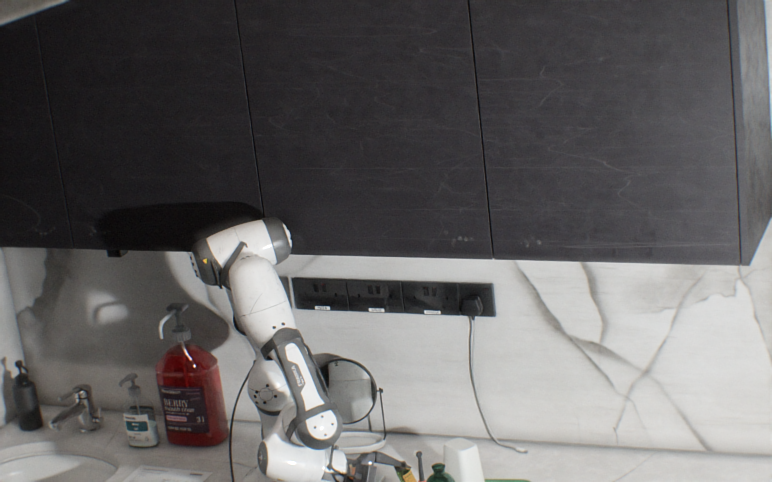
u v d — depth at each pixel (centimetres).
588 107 303.9
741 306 342.7
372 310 378.0
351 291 378.5
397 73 316.9
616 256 312.2
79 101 348.7
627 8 294.0
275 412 339.7
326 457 322.2
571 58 301.8
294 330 316.5
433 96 315.6
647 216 306.8
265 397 334.9
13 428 415.9
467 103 313.3
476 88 311.7
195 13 329.8
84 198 357.2
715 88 292.7
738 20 287.0
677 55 293.4
